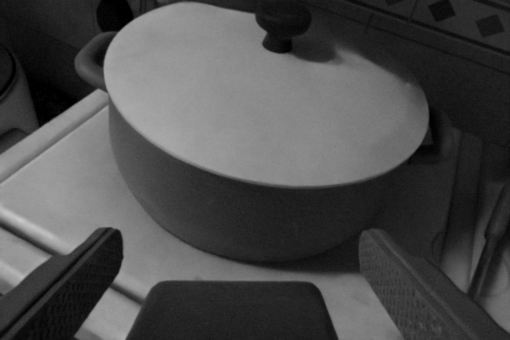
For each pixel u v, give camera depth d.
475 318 0.127
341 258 0.305
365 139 0.247
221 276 0.280
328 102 0.256
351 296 0.284
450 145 0.295
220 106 0.242
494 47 0.433
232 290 0.073
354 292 0.286
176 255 0.286
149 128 0.234
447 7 0.430
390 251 0.182
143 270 0.274
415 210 0.350
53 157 0.330
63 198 0.304
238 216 0.243
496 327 0.122
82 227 0.290
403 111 0.275
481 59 0.446
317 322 0.064
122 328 0.248
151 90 0.249
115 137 0.275
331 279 0.291
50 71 0.777
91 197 0.309
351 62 0.293
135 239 0.289
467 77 0.463
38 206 0.296
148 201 0.269
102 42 0.320
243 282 0.077
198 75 0.256
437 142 0.297
